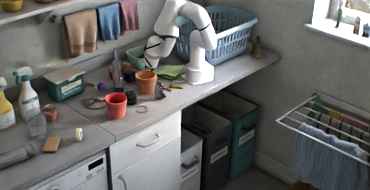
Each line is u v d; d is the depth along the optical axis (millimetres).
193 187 3063
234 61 2943
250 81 3313
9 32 2365
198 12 2385
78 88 2545
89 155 2162
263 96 3277
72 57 2653
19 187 1939
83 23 2563
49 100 2510
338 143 2515
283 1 2902
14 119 2296
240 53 3026
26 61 2494
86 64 2768
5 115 2237
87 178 2239
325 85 2898
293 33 2931
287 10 2904
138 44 3007
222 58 2900
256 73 3251
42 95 2553
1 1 2157
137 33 2990
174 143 2611
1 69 2406
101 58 2833
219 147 3048
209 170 3126
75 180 2188
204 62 2750
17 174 1985
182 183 2955
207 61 2750
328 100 2905
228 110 3525
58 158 2085
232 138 3225
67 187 2167
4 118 2238
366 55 2642
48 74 2490
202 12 2393
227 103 3508
